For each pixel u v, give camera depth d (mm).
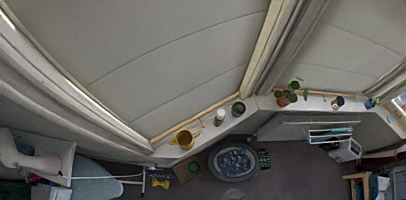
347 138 1485
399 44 394
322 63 663
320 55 614
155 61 350
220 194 1503
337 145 1448
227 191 1515
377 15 331
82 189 737
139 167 1607
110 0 183
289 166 1604
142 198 1469
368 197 1002
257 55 587
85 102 298
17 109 199
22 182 769
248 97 922
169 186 1534
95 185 755
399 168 864
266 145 1712
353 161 1568
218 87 665
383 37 406
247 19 390
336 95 913
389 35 382
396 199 773
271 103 907
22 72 132
